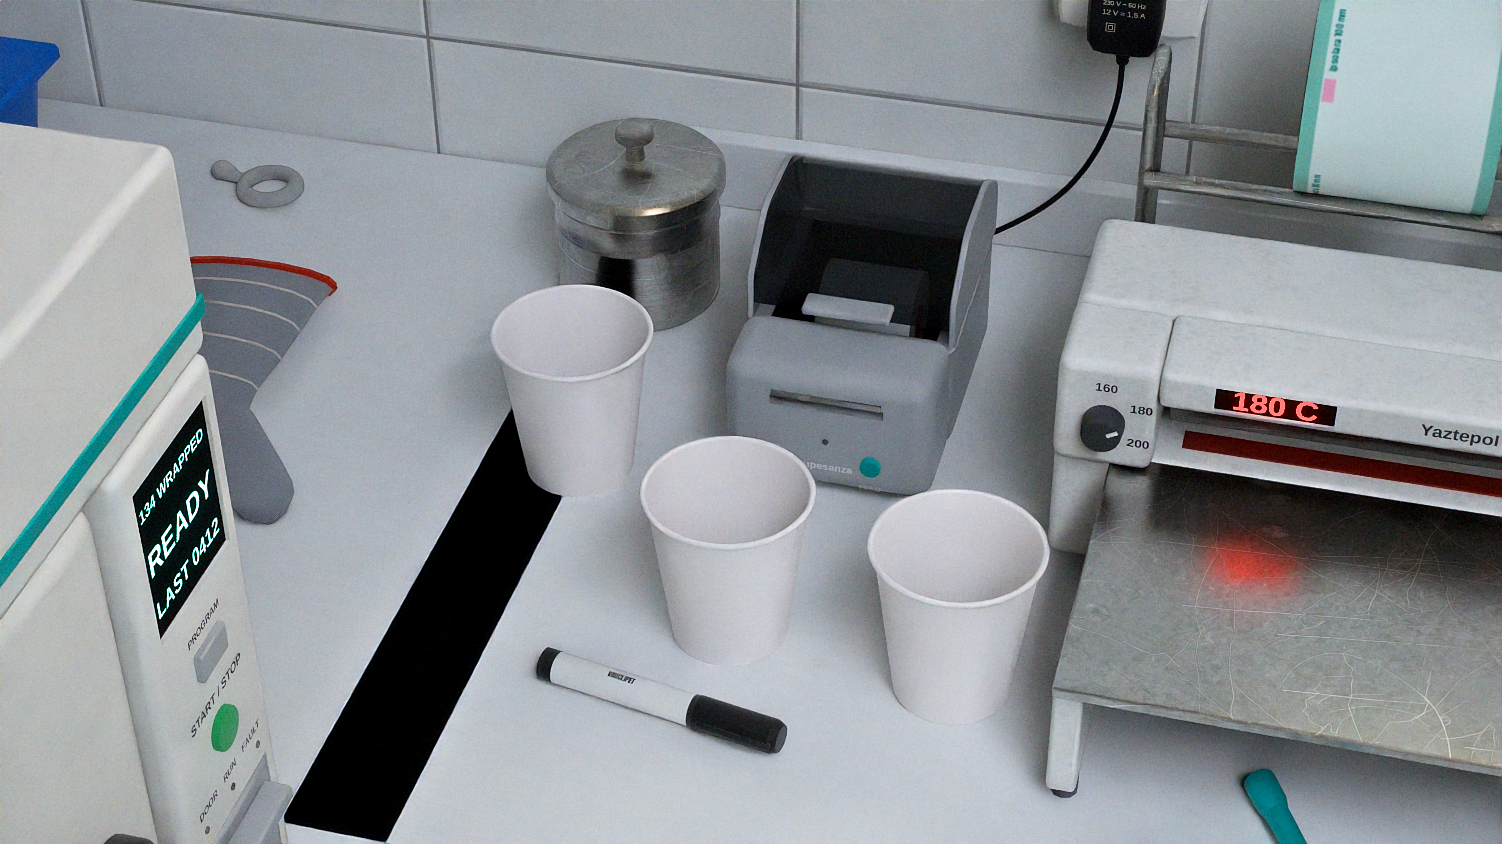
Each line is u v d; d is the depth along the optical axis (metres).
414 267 1.653
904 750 1.310
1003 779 1.293
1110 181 1.638
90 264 0.908
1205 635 1.250
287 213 1.704
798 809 1.278
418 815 1.277
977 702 1.314
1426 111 1.321
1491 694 1.216
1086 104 1.610
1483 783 1.288
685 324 1.602
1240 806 1.277
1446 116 1.319
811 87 1.655
